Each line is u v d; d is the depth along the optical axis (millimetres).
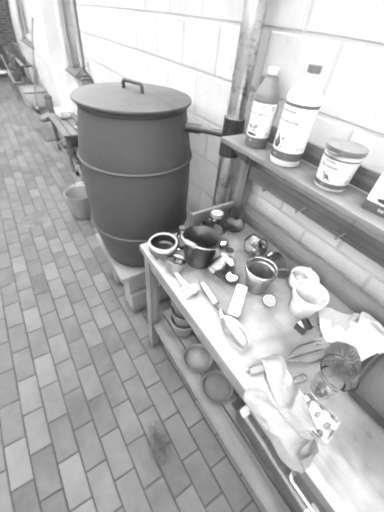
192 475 1259
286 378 748
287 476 985
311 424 655
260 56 995
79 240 2401
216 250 1042
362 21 697
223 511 1175
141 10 1545
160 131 1094
